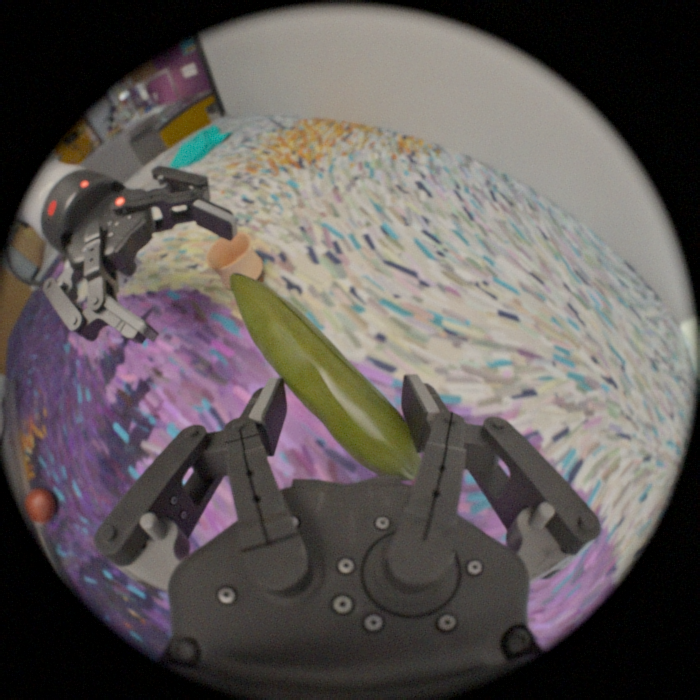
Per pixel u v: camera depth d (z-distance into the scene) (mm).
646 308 230
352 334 251
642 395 188
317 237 304
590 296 245
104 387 257
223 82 475
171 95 1450
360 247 292
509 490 64
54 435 237
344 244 296
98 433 234
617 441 178
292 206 334
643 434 171
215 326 270
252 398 115
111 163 638
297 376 124
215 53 352
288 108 503
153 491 55
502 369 225
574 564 139
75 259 103
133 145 624
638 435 172
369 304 262
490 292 257
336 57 301
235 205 354
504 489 67
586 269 262
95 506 198
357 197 330
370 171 357
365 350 244
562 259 270
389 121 408
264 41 294
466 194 323
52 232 89
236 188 376
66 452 226
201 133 516
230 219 147
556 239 284
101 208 114
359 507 57
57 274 407
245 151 443
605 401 197
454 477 56
